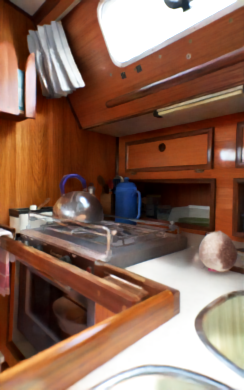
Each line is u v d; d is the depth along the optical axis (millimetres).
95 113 1175
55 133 1198
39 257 626
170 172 1202
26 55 1099
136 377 280
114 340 308
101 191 1408
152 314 361
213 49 720
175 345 334
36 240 841
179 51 782
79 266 651
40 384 241
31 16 1110
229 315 477
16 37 1070
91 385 267
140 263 668
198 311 423
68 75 996
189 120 1104
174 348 328
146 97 944
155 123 1161
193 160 1097
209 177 1056
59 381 255
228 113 999
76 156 1284
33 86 959
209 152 1036
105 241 787
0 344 1000
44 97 1158
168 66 828
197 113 999
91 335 286
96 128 1285
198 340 346
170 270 619
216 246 583
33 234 865
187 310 425
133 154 1369
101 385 265
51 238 796
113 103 944
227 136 1003
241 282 558
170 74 837
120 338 315
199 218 1322
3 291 858
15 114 916
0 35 1027
